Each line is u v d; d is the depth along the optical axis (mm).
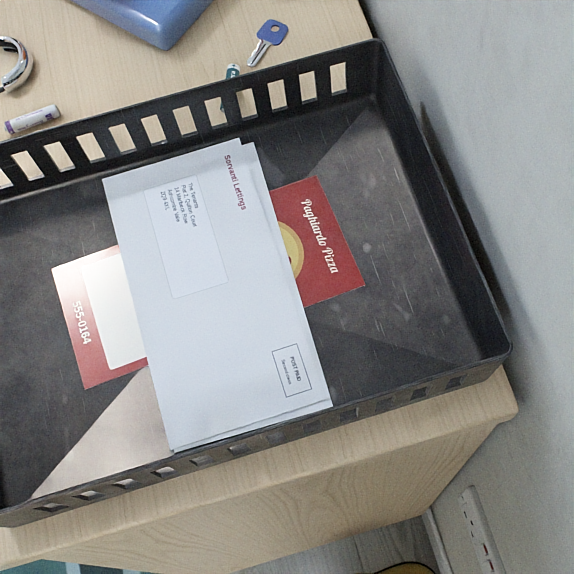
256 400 507
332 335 526
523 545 653
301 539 1005
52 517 494
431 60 522
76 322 538
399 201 562
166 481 499
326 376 516
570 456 468
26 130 605
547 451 512
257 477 497
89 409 515
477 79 444
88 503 487
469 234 550
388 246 549
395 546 1239
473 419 505
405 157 561
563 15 320
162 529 587
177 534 635
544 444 514
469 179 513
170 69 621
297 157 580
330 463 498
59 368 526
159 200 567
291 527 835
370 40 542
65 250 560
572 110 336
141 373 522
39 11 649
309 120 592
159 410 512
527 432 546
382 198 564
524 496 604
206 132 577
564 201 372
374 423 507
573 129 341
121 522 490
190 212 562
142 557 709
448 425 504
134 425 509
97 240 562
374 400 453
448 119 522
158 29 601
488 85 429
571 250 380
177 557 790
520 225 441
